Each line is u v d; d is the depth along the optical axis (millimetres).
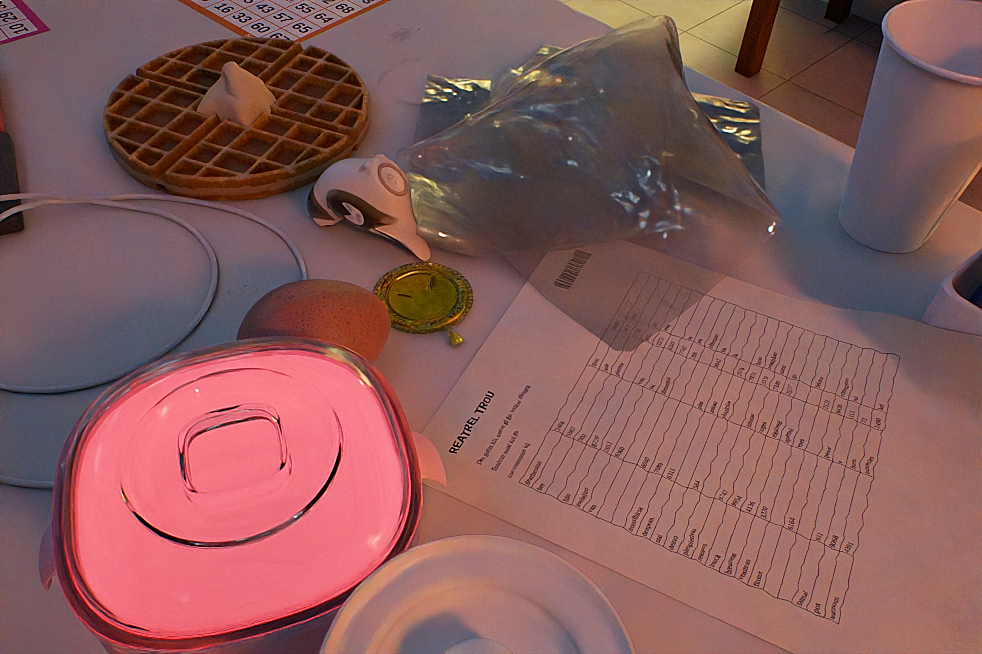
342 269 512
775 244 542
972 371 437
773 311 501
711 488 417
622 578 384
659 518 405
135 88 602
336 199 502
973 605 381
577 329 485
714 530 402
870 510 412
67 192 551
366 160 500
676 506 410
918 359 459
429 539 394
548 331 483
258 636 281
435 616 255
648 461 426
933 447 439
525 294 502
